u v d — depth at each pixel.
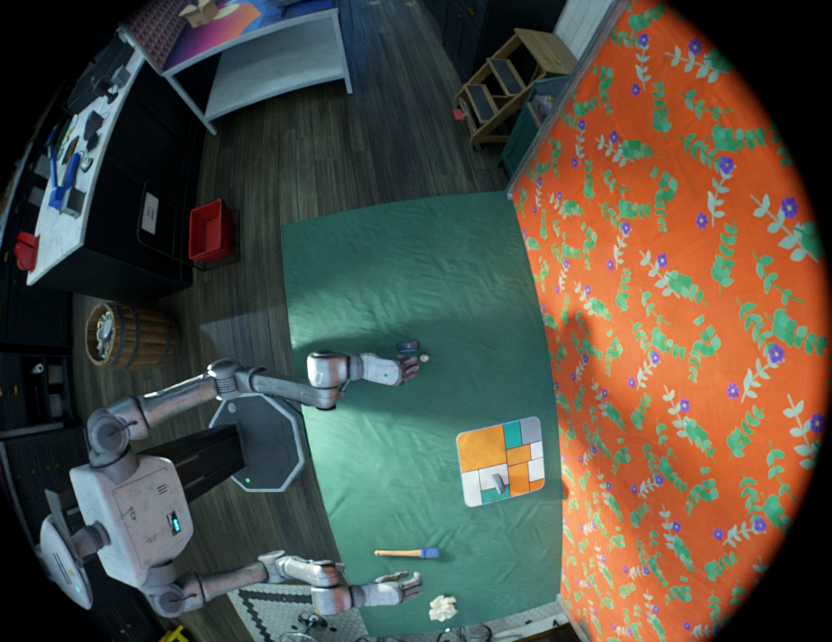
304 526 1.537
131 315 1.174
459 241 0.895
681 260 0.325
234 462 1.206
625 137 0.355
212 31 0.964
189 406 0.647
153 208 1.121
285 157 1.680
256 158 1.682
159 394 0.594
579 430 0.730
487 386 0.868
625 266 0.466
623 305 0.496
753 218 0.178
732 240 0.221
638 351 0.469
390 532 0.839
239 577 0.616
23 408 0.967
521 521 0.840
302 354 0.874
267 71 1.497
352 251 0.893
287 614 1.484
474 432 0.857
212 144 1.698
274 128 1.699
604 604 0.521
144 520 0.459
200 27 0.974
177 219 1.469
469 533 0.838
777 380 0.174
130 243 1.075
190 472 0.885
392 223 0.898
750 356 0.219
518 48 1.220
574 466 0.765
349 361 0.736
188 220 1.584
